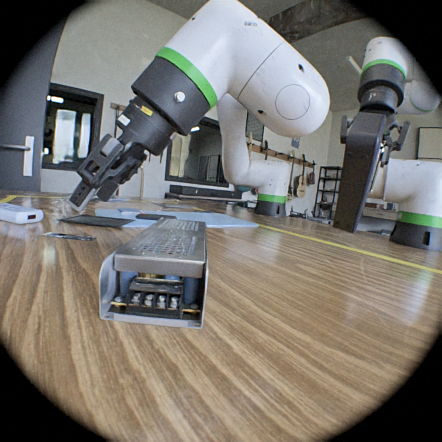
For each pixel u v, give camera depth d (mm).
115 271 164
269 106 280
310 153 5113
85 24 2062
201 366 113
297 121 277
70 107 4102
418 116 3946
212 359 119
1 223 335
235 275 248
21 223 350
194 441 71
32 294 153
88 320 137
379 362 120
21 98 1011
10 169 1049
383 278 280
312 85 258
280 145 4392
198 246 199
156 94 250
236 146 853
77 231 356
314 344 139
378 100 392
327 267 312
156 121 270
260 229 584
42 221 393
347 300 208
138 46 2481
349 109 5116
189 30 243
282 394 98
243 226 603
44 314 133
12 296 144
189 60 244
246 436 75
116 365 105
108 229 398
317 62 3440
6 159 1029
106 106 2411
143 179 2587
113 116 2479
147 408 83
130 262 155
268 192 970
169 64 247
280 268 288
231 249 355
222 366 114
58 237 307
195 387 98
